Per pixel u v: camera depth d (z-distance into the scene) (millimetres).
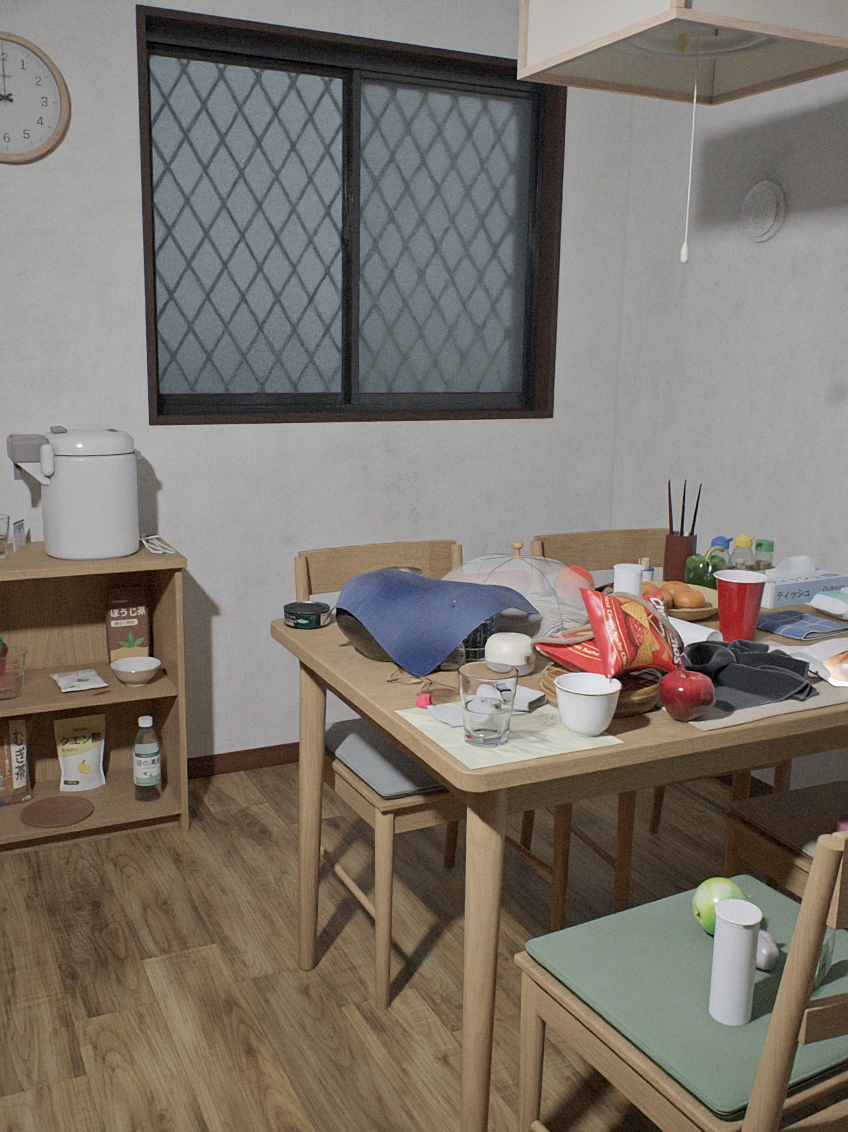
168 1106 1749
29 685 2642
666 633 1542
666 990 1334
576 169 3196
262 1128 1705
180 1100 1764
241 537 2966
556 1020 1400
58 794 2755
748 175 2826
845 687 1681
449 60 2980
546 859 2602
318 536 3063
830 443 2641
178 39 2722
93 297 2683
